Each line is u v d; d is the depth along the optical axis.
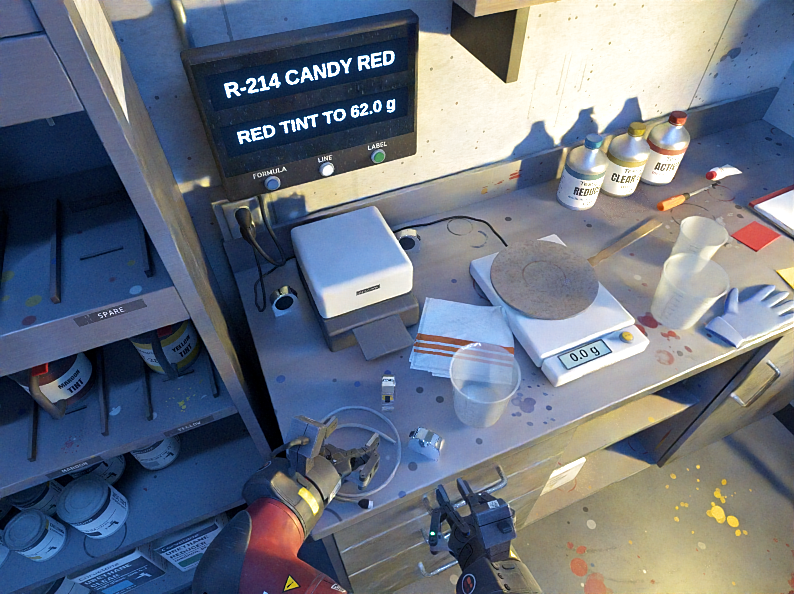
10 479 0.892
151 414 0.964
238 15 0.862
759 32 1.388
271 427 1.453
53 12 0.457
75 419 0.965
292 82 0.873
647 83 1.356
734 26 1.336
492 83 1.161
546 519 1.729
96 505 1.145
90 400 0.991
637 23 1.204
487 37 0.911
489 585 0.590
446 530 1.238
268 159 0.958
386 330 1.022
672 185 1.418
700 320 1.112
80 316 0.697
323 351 1.071
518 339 1.063
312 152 0.985
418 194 1.276
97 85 0.511
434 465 0.909
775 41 1.439
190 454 1.347
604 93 1.320
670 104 1.451
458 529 0.721
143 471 1.319
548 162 1.382
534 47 1.138
